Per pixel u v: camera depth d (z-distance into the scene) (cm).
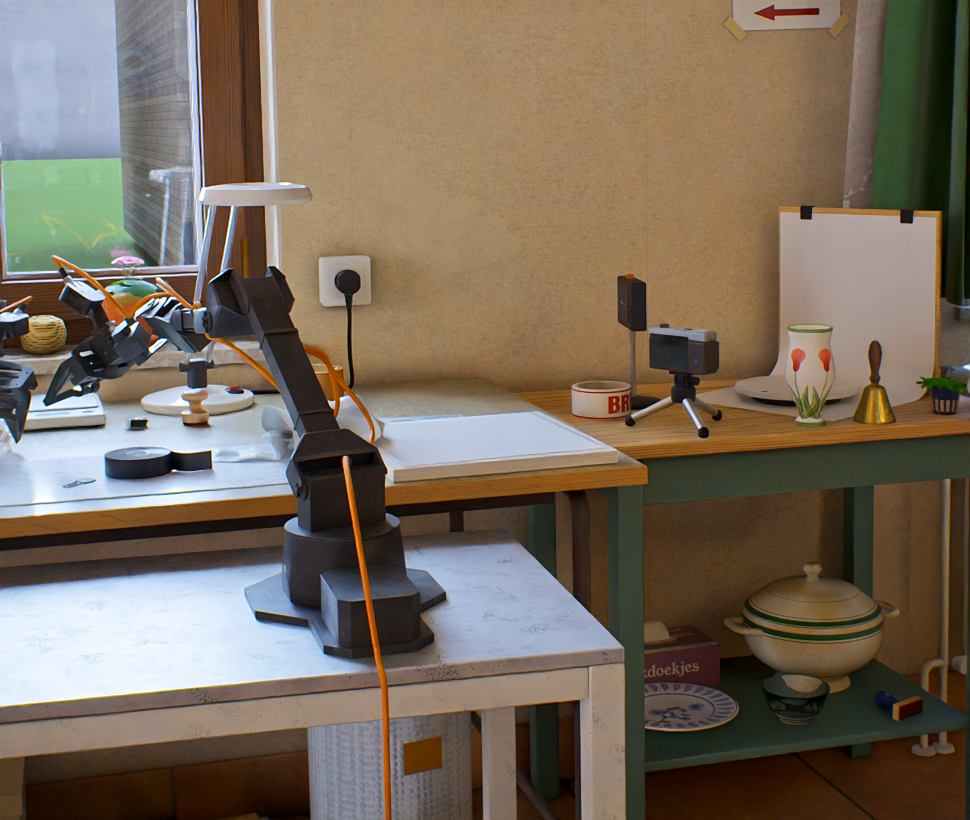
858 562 295.0
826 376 242.9
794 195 293.5
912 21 272.0
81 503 191.3
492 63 275.7
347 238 271.9
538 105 278.7
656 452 234.7
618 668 156.3
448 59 273.6
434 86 273.4
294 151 268.0
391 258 274.3
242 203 225.8
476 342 279.9
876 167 276.9
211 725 147.9
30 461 214.7
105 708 145.4
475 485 200.1
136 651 157.5
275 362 180.9
